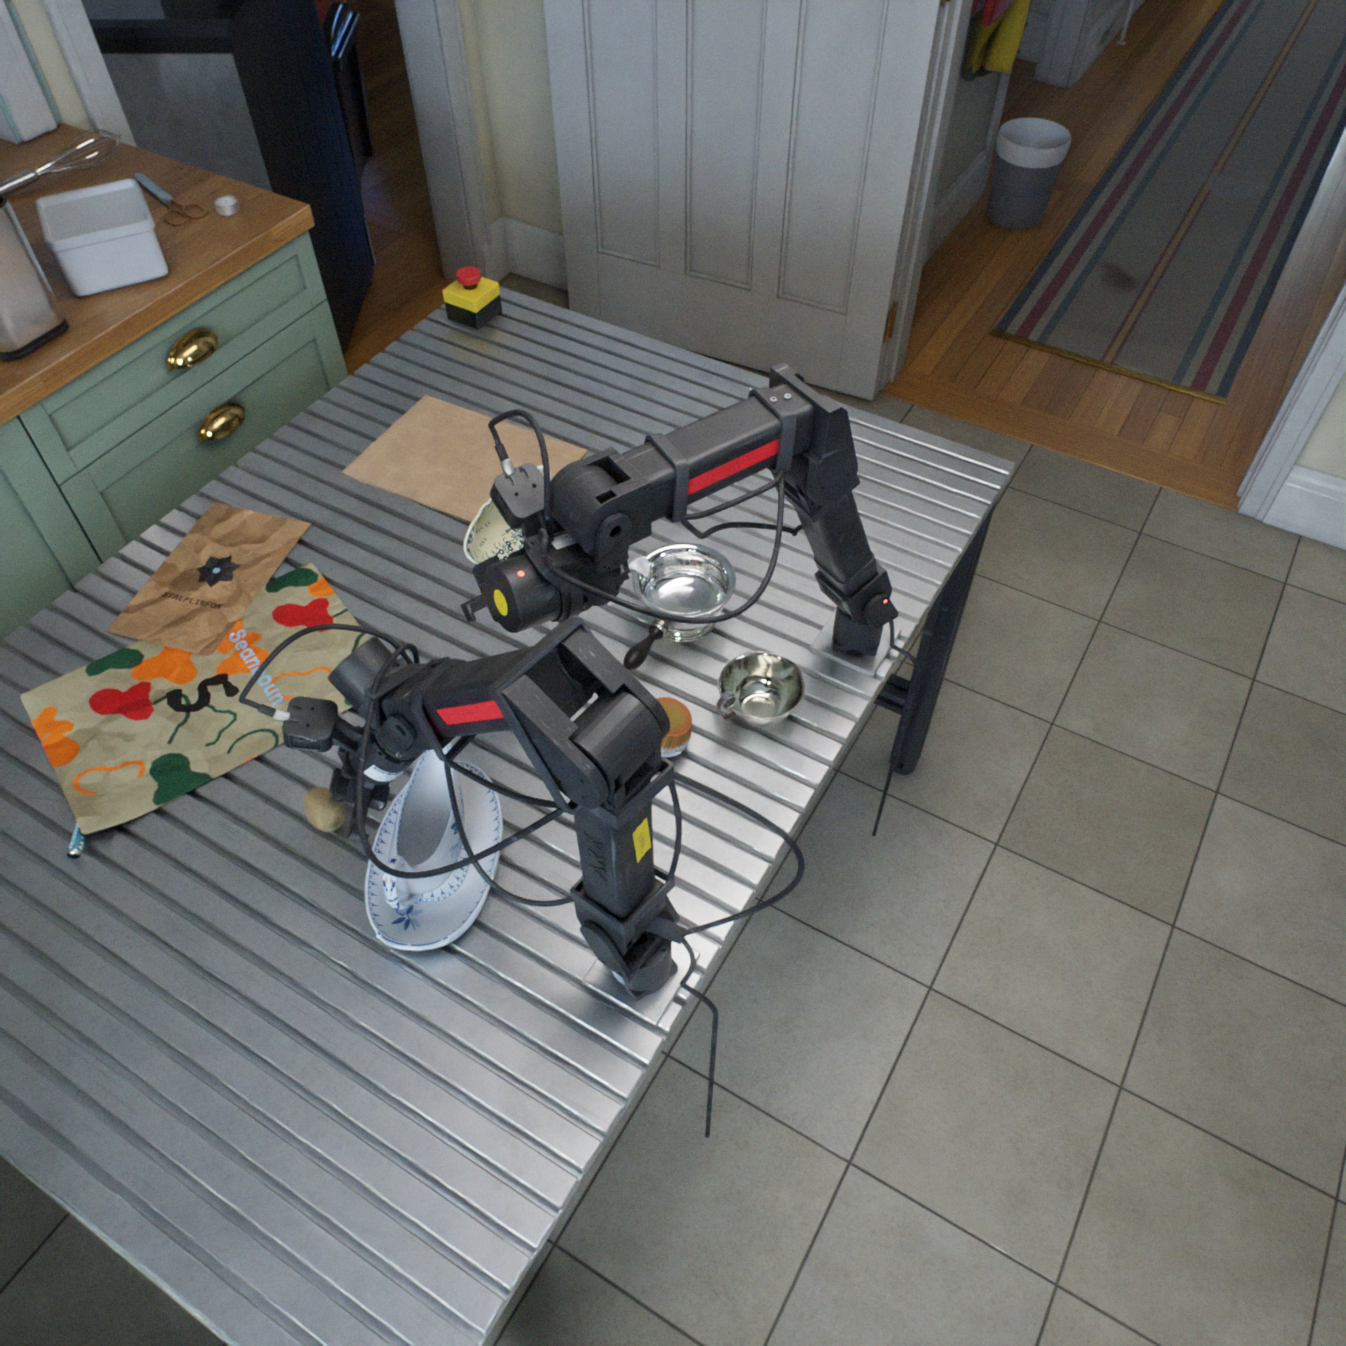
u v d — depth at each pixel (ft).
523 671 2.576
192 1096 3.363
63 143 6.492
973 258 11.236
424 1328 2.963
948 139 10.393
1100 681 7.643
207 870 3.867
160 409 5.762
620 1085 3.377
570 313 6.111
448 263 10.840
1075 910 6.519
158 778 4.115
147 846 3.976
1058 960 6.317
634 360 5.835
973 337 10.333
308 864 3.925
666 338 10.189
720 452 3.090
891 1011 6.127
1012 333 10.342
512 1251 3.082
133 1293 5.255
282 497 5.135
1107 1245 5.363
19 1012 3.538
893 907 6.539
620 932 3.179
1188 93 13.674
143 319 5.383
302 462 5.298
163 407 5.774
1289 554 8.440
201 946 3.682
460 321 6.039
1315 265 11.111
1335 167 12.444
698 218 9.188
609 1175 5.584
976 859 6.744
